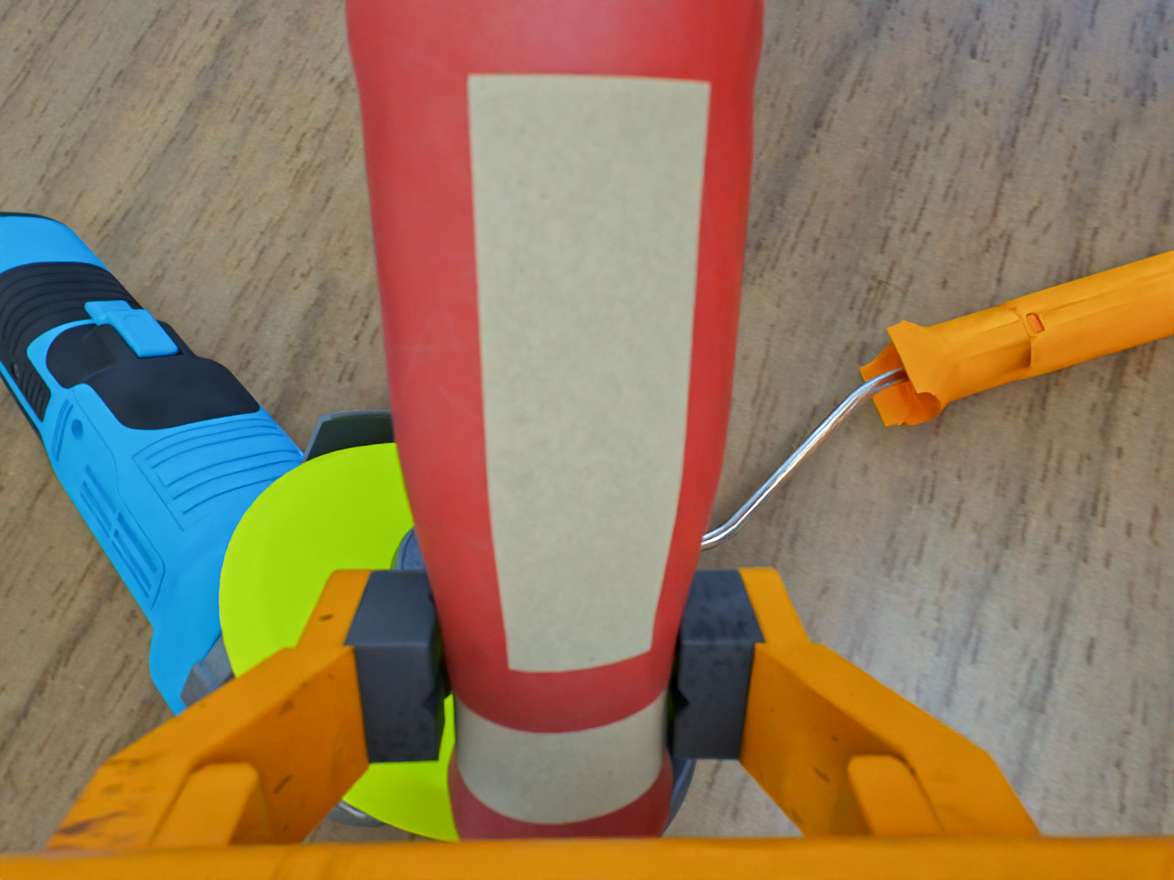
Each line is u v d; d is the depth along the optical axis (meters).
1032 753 0.257
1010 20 0.345
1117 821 0.250
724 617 0.089
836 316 0.310
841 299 0.312
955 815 0.064
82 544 0.308
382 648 0.084
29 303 0.270
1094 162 0.321
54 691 0.291
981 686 0.265
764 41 0.354
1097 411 0.290
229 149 0.361
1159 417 0.287
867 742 0.073
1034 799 0.253
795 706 0.081
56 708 0.290
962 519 0.282
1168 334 0.278
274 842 0.079
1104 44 0.337
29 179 0.365
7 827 0.278
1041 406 0.292
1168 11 0.339
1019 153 0.325
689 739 0.091
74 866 0.051
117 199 0.358
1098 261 0.308
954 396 0.276
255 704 0.074
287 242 0.343
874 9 0.353
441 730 0.093
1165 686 0.260
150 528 0.228
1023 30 0.343
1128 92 0.329
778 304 0.314
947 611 0.273
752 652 0.086
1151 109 0.326
